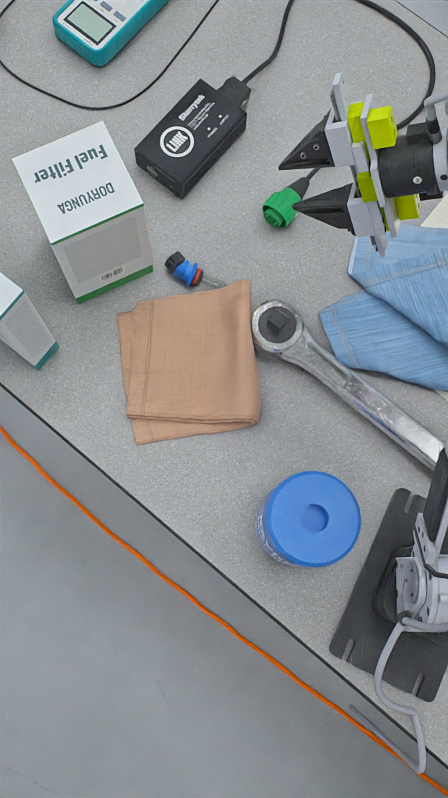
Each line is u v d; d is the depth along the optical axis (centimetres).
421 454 93.7
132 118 106.2
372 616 91.3
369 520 94.7
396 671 90.0
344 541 77.4
